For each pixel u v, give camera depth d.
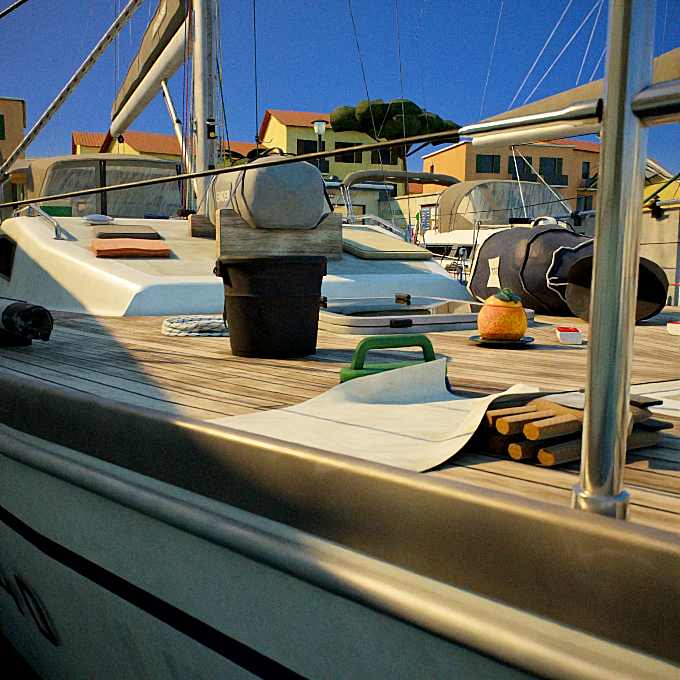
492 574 0.404
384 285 2.822
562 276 2.207
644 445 0.646
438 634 0.421
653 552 0.341
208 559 0.604
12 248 3.360
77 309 2.618
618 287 0.373
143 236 3.225
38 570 0.923
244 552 0.537
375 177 12.319
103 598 0.782
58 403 0.743
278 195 2.873
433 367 0.898
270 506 0.529
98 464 0.703
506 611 0.402
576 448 0.605
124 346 1.481
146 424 0.633
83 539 0.768
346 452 0.634
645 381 1.026
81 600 0.836
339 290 2.726
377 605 0.450
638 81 0.358
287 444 0.523
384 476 0.454
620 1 0.357
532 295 2.314
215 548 0.591
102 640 0.843
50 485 0.791
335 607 0.504
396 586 0.448
